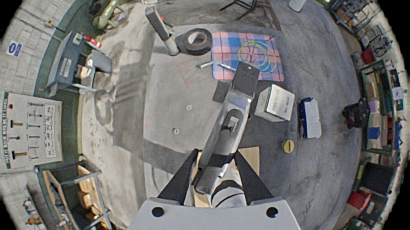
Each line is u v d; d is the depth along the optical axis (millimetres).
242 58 479
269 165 447
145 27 1533
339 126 1042
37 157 589
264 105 369
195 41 516
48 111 878
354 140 937
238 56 482
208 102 494
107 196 1501
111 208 1487
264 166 450
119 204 1459
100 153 1535
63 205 607
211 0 1407
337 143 1037
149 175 516
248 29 484
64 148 1200
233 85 167
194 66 510
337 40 1024
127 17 1635
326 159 1065
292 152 433
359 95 921
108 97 1545
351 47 919
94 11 1037
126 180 1445
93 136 1571
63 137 1201
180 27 532
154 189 510
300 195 1102
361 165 761
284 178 431
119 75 1537
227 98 163
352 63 949
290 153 435
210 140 147
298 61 1196
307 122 1052
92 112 1598
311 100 1073
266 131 457
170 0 1516
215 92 492
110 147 1503
